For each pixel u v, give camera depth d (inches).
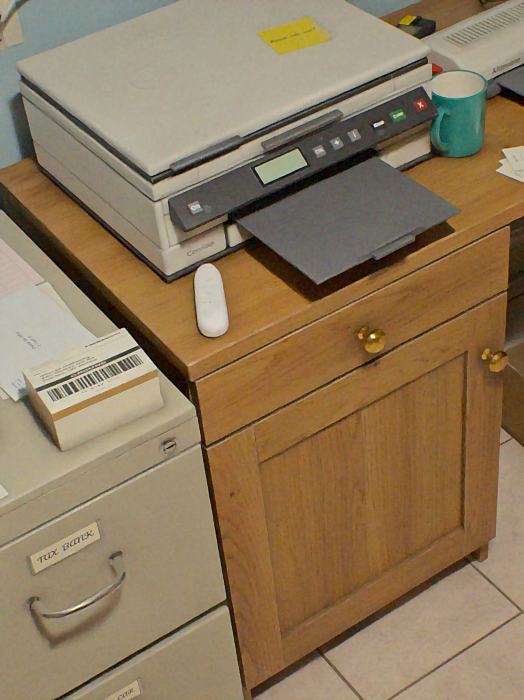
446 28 75.87
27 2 70.92
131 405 56.88
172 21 69.98
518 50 73.47
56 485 55.40
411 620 82.54
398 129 65.31
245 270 63.94
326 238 61.57
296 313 61.14
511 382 90.95
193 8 70.97
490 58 72.78
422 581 81.02
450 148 69.59
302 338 62.37
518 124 72.13
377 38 66.47
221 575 65.40
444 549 80.51
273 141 62.06
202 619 66.89
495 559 85.72
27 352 61.41
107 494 57.44
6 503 54.30
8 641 58.79
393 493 74.53
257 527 68.26
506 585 84.01
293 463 67.66
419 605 83.38
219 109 62.32
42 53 68.39
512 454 92.90
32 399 57.73
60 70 66.76
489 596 83.45
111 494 57.56
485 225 65.81
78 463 55.67
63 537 57.25
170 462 58.70
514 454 92.89
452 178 68.59
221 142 60.58
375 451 71.32
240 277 63.53
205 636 67.38
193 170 60.54
